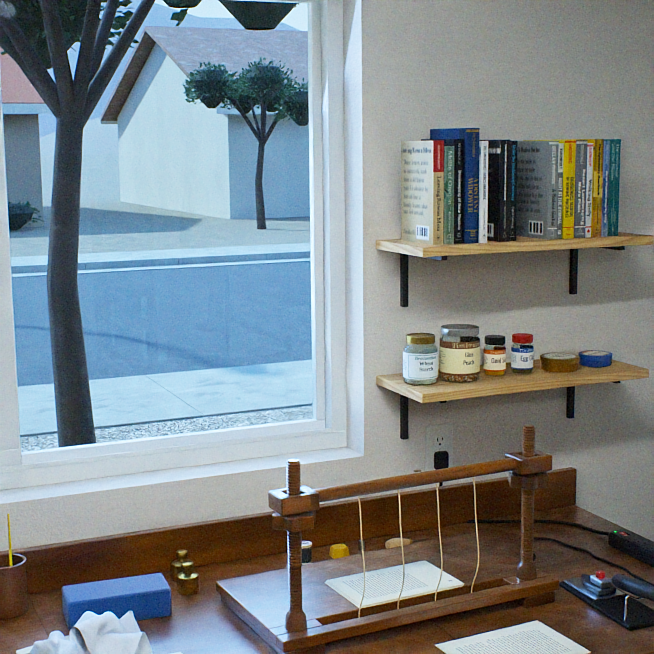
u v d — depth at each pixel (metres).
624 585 2.114
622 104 2.711
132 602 2.111
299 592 1.972
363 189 2.467
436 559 2.304
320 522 2.497
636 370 2.569
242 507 2.456
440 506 2.617
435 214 2.343
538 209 2.474
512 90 2.583
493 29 2.542
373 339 2.528
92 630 1.882
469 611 2.151
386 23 2.435
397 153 2.488
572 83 2.646
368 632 2.005
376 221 2.491
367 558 2.314
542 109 2.623
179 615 2.147
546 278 2.692
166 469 2.469
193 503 2.409
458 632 2.059
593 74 2.666
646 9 2.701
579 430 2.794
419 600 2.119
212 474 2.428
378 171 2.476
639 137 2.744
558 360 2.545
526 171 2.505
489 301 2.637
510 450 2.719
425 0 2.464
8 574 2.123
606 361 2.610
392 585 2.159
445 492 2.617
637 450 2.877
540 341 2.710
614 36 2.675
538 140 2.526
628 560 2.404
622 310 2.796
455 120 2.535
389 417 2.572
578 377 2.505
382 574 2.214
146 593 2.119
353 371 2.577
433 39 2.485
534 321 2.696
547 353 2.618
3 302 2.285
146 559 2.344
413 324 2.564
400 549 2.363
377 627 2.012
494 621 2.105
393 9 2.437
